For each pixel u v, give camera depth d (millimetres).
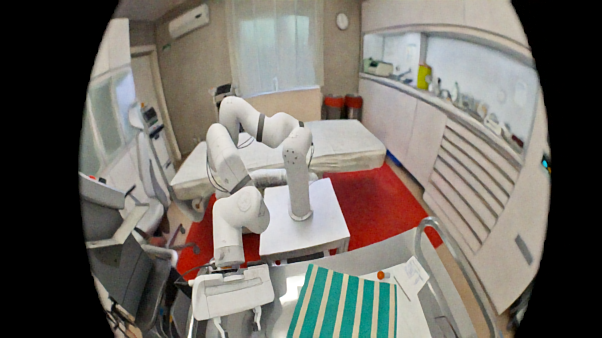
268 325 308
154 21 1185
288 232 625
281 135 551
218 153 371
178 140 2467
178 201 887
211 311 206
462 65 1128
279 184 871
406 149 1872
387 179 1957
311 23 2192
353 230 1408
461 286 800
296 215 673
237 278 269
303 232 625
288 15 2050
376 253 453
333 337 289
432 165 1441
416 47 1682
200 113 2415
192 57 1911
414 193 1726
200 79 2144
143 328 141
